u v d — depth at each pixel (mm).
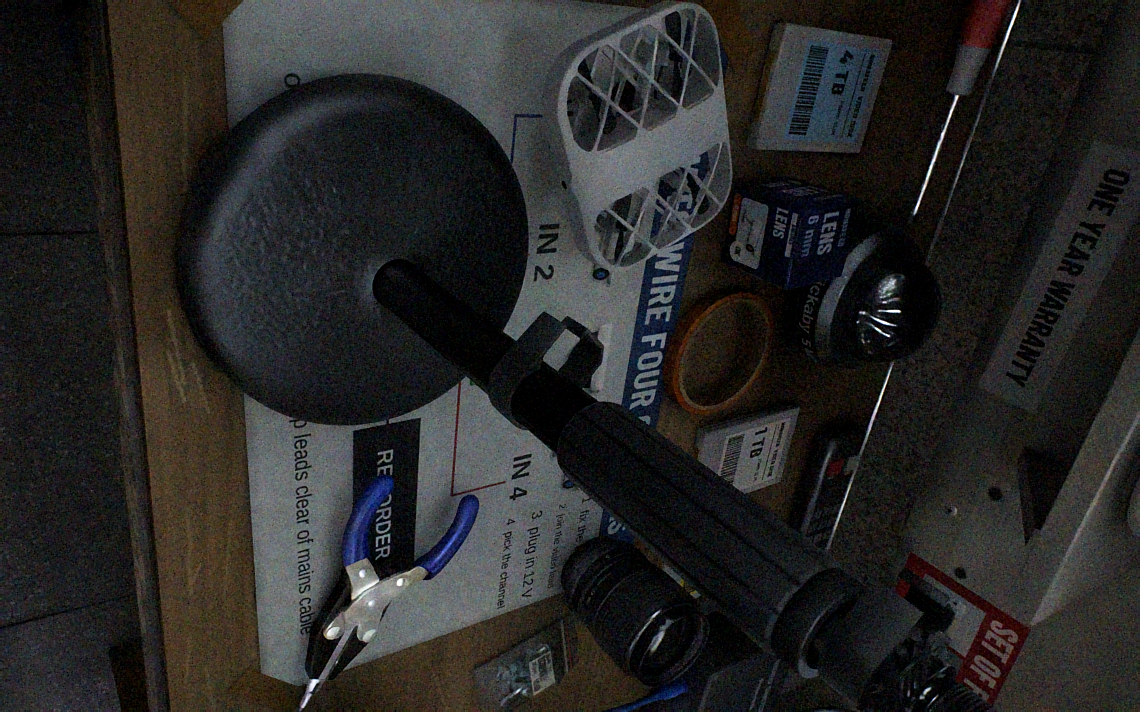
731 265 509
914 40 526
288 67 325
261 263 320
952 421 650
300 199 317
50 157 976
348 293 340
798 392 628
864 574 761
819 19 472
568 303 459
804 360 614
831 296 539
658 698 645
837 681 167
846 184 551
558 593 570
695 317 511
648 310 497
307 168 315
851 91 499
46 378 1080
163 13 294
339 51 333
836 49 476
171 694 426
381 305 348
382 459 435
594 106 382
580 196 393
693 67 392
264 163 308
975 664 662
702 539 192
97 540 1217
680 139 400
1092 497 433
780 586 175
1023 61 588
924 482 678
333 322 344
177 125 312
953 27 541
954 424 649
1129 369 411
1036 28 578
